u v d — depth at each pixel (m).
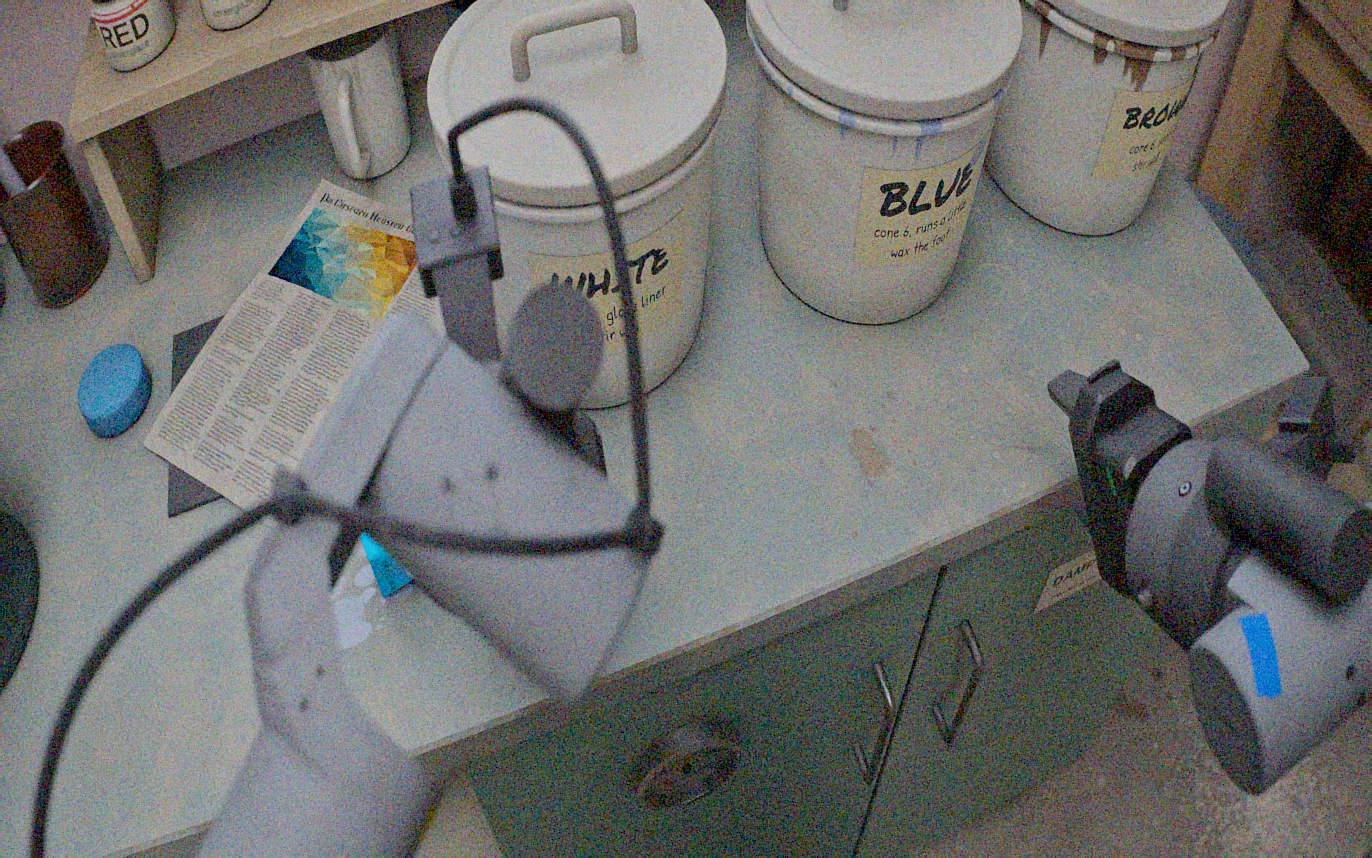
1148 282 0.810
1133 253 0.828
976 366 0.765
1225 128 1.422
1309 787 1.347
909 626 0.780
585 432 0.534
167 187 0.914
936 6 0.684
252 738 0.619
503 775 0.694
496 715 0.628
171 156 0.932
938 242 0.736
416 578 0.339
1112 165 0.776
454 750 0.630
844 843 1.106
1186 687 1.451
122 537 0.702
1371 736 1.379
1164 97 0.728
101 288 0.845
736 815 0.912
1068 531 0.784
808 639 0.726
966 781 1.137
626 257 0.328
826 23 0.672
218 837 0.278
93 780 0.601
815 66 0.641
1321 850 1.294
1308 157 1.684
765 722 0.795
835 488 0.711
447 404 0.324
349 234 0.861
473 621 0.337
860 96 0.628
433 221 0.454
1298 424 0.488
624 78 0.643
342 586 0.679
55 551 0.696
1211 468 0.432
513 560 0.324
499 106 0.377
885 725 0.798
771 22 0.669
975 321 0.789
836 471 0.718
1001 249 0.831
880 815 1.087
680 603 0.667
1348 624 0.365
